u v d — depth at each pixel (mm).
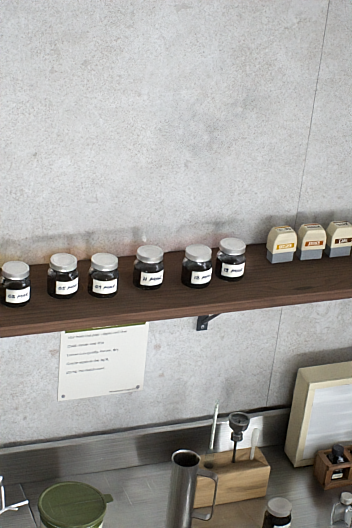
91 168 2327
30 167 2281
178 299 2322
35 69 2187
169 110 2325
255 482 2607
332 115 2460
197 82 2316
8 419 2551
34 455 2573
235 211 2493
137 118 2309
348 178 2552
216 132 2385
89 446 2614
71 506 2383
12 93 2194
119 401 2631
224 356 2671
